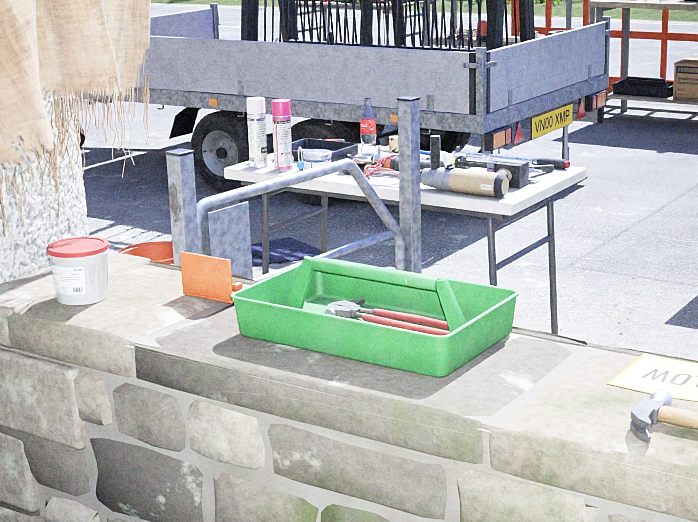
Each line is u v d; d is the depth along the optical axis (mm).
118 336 2176
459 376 1946
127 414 2208
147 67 7217
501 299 2123
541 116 6616
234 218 3338
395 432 1871
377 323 2164
